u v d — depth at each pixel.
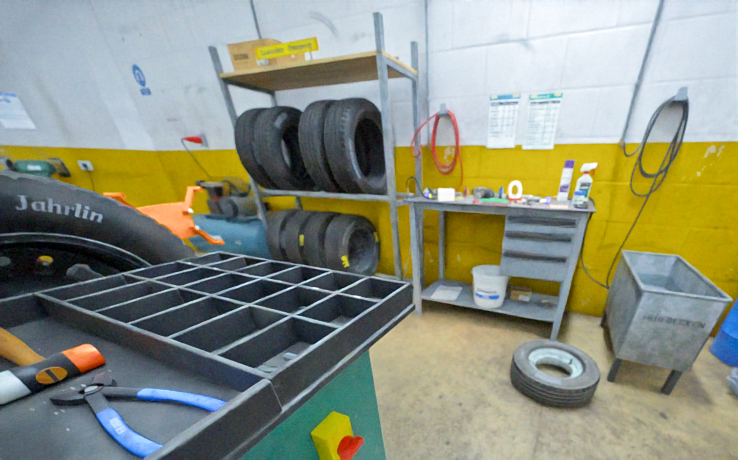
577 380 1.406
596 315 2.332
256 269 0.652
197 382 0.364
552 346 1.690
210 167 3.201
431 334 2.061
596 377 1.444
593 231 2.051
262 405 0.295
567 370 1.654
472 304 2.147
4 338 0.404
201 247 3.165
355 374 0.589
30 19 2.612
